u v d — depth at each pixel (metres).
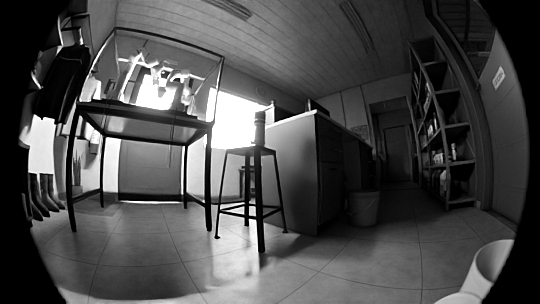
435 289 0.167
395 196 1.992
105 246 0.384
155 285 0.317
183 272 0.460
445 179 0.896
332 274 0.494
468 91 0.516
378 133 5.103
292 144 1.173
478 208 0.431
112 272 0.251
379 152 5.035
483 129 0.419
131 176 1.534
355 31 1.765
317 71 3.065
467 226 0.366
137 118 0.745
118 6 0.649
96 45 0.741
